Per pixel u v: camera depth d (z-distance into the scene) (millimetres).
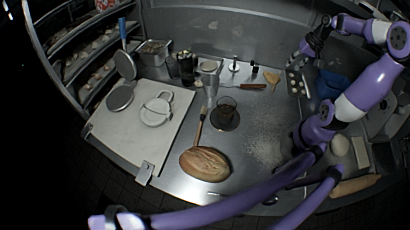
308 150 129
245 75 657
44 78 1474
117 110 416
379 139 356
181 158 316
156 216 58
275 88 606
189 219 62
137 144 352
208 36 689
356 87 169
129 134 371
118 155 325
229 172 312
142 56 620
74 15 2838
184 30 691
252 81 630
